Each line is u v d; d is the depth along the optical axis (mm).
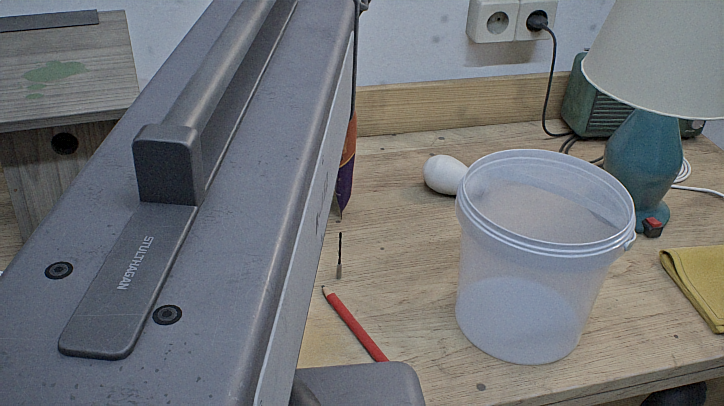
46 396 190
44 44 863
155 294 222
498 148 1222
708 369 853
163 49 1078
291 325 277
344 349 823
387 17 1148
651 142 976
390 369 410
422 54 1204
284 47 392
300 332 309
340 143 434
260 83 354
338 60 391
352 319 852
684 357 837
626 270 966
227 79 304
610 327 873
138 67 1084
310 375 403
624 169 1000
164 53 1082
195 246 246
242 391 199
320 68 372
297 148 304
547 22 1165
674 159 985
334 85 377
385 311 878
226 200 270
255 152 299
